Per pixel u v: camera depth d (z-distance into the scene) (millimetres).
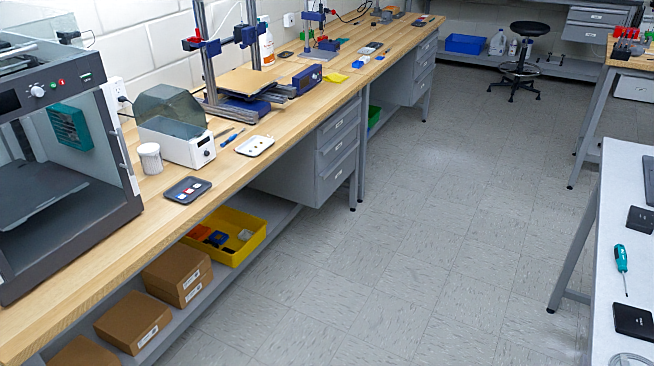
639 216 1239
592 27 3807
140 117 1843
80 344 1681
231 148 1691
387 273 2325
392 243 2518
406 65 3133
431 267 2359
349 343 1973
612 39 2759
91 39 1658
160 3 1884
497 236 2562
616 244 1145
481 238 2549
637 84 4016
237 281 2284
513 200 2851
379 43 2753
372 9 3530
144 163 1521
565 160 3256
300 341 1983
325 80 2255
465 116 3876
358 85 2210
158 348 1765
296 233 2594
